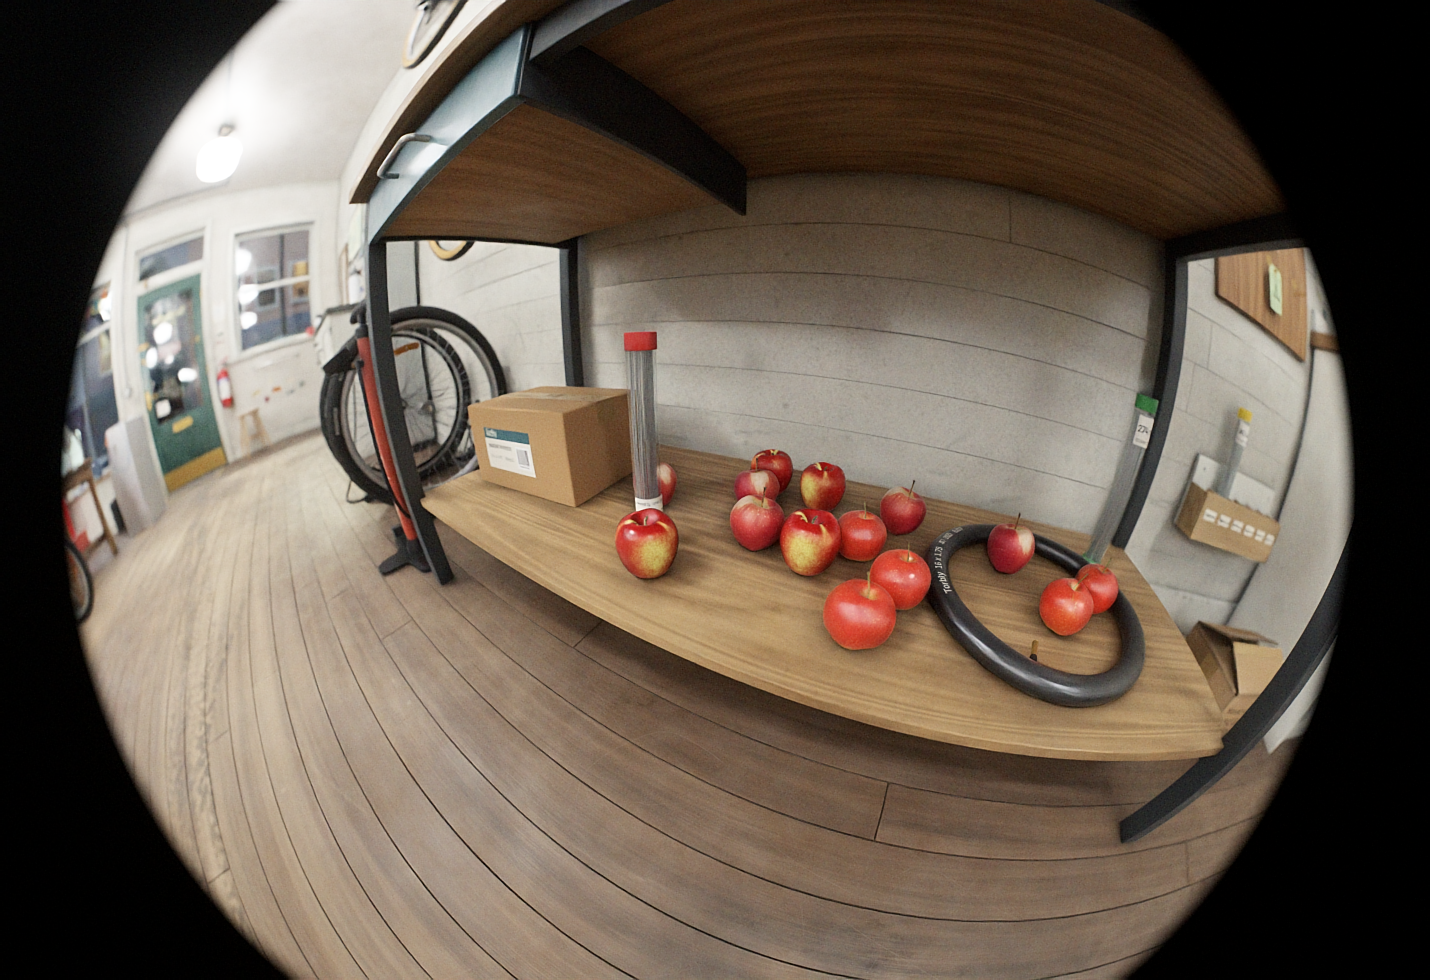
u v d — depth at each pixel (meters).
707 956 0.166
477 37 0.123
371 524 0.905
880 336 0.620
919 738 0.402
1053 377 0.473
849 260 0.589
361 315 0.528
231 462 1.641
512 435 0.605
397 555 0.755
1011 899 0.141
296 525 0.840
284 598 0.522
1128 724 0.156
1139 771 0.188
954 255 0.489
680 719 0.466
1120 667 0.198
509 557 0.465
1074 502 0.517
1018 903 0.131
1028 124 0.189
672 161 0.367
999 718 0.226
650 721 0.461
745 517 0.464
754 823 0.321
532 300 1.007
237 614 0.404
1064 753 0.173
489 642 0.567
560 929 0.177
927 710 0.253
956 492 0.652
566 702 0.477
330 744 0.284
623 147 0.315
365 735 0.328
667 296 0.797
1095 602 0.291
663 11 0.146
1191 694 0.129
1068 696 0.203
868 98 0.264
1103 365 0.404
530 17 0.121
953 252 0.488
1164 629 0.233
